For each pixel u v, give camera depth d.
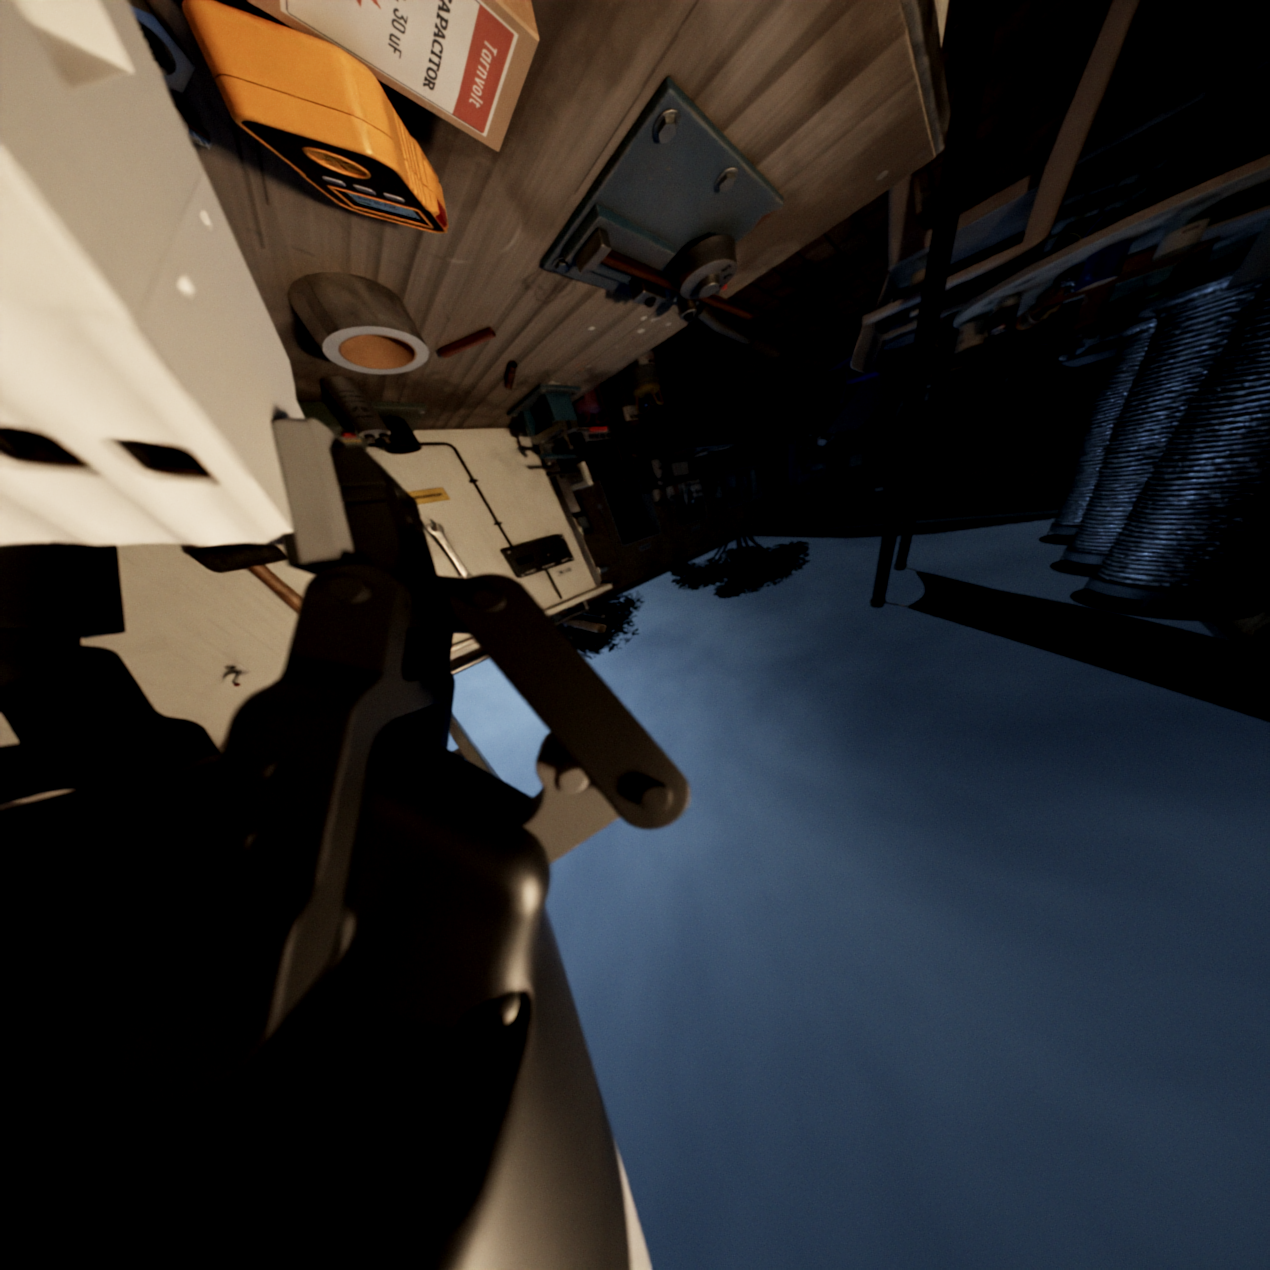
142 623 0.523
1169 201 0.751
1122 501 2.469
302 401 0.484
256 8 0.145
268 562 0.566
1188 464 1.787
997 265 1.042
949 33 0.802
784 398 4.366
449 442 0.768
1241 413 1.586
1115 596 2.428
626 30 0.177
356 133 0.143
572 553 1.088
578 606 4.431
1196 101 1.117
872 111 0.249
